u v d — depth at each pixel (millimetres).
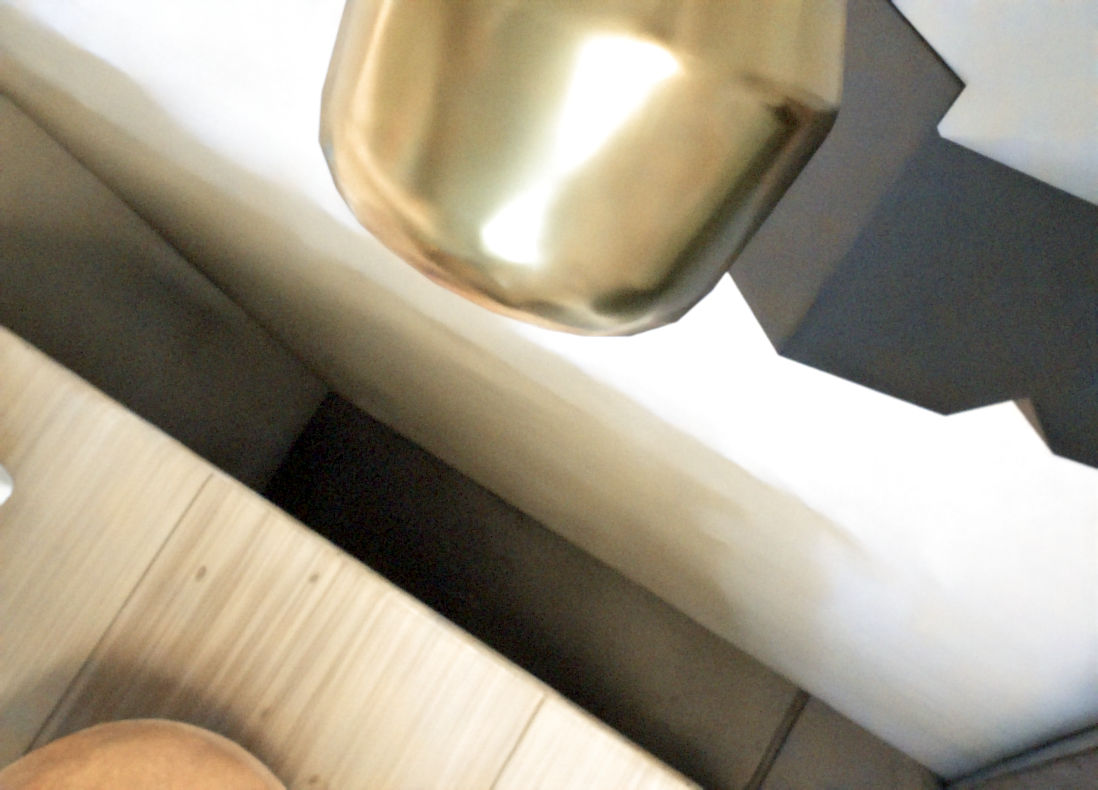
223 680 510
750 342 391
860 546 555
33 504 532
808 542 614
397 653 508
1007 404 315
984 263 55
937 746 1062
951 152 53
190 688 510
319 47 380
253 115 502
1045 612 472
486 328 608
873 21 56
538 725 498
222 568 521
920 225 54
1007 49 50
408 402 1081
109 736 478
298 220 642
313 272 761
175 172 730
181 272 1100
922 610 600
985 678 661
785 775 1292
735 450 531
